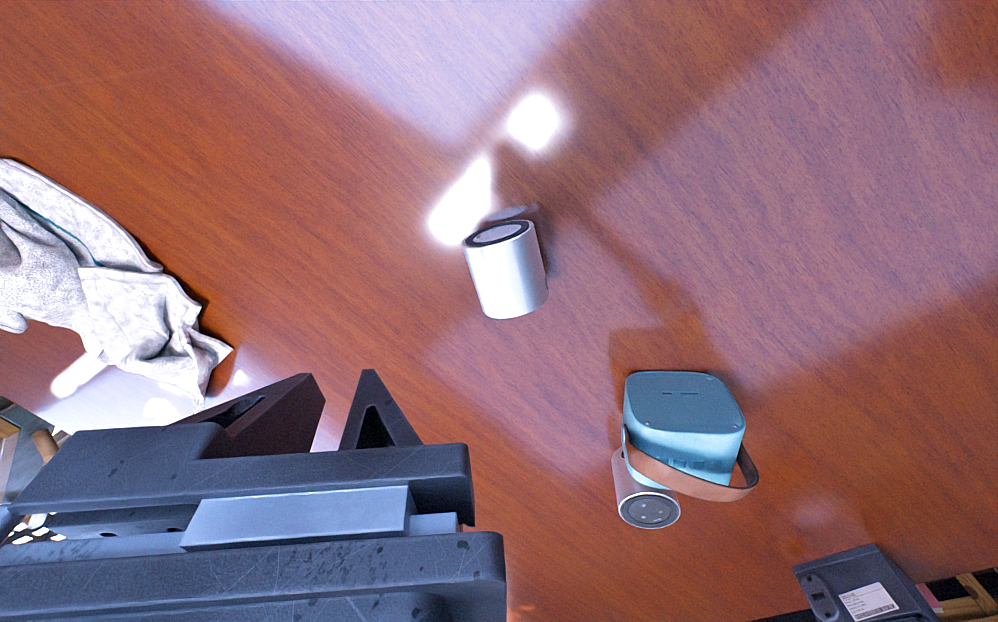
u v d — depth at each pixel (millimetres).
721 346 345
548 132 283
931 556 431
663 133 271
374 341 411
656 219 300
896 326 311
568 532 522
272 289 399
